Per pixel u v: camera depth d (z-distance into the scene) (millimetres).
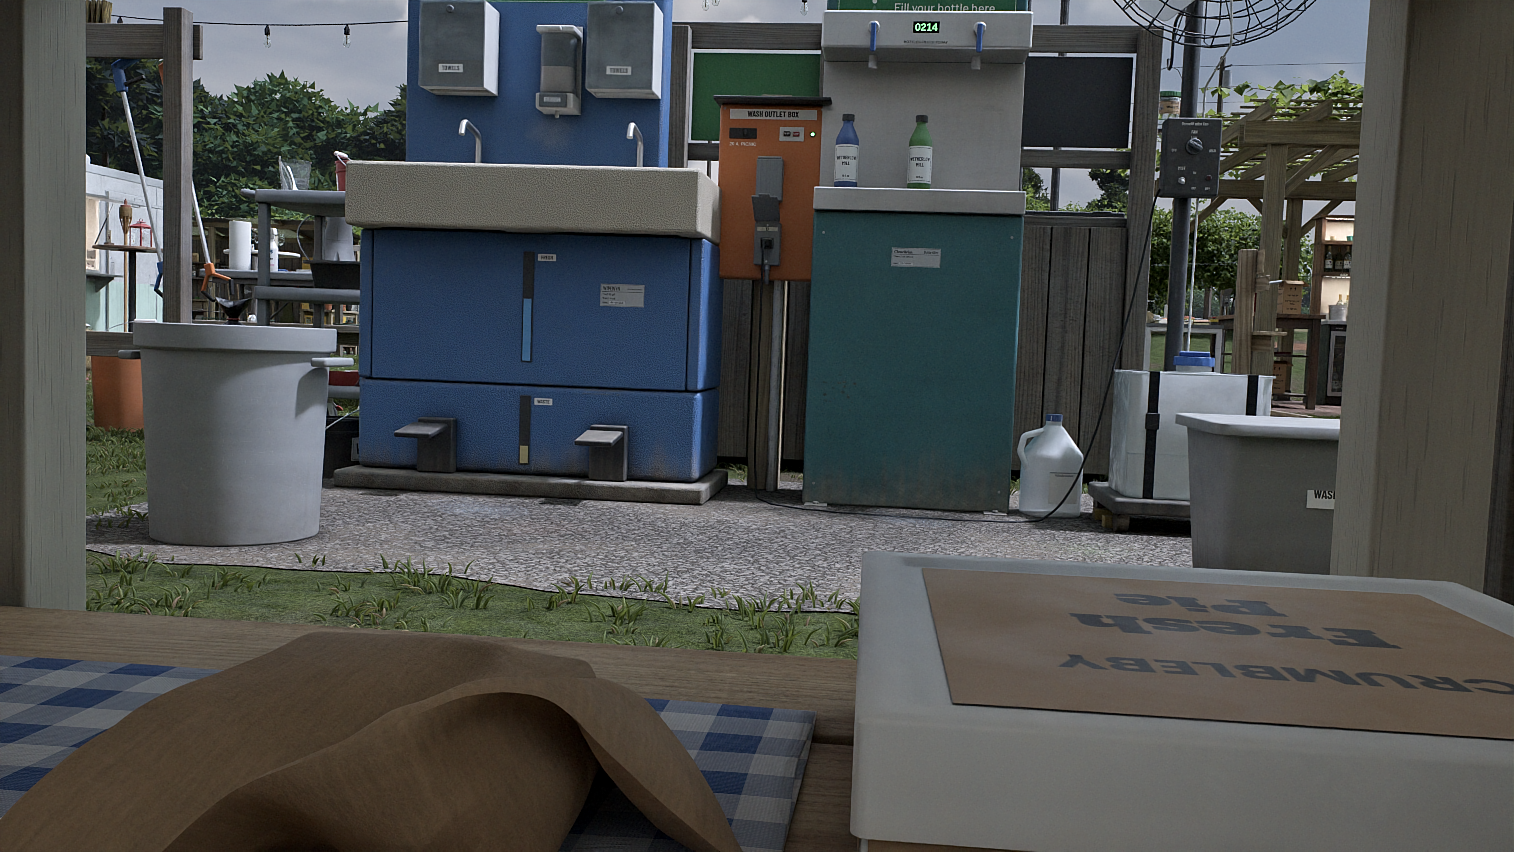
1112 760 325
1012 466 4184
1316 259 13569
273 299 4512
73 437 797
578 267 3339
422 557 2369
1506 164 650
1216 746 323
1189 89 3270
